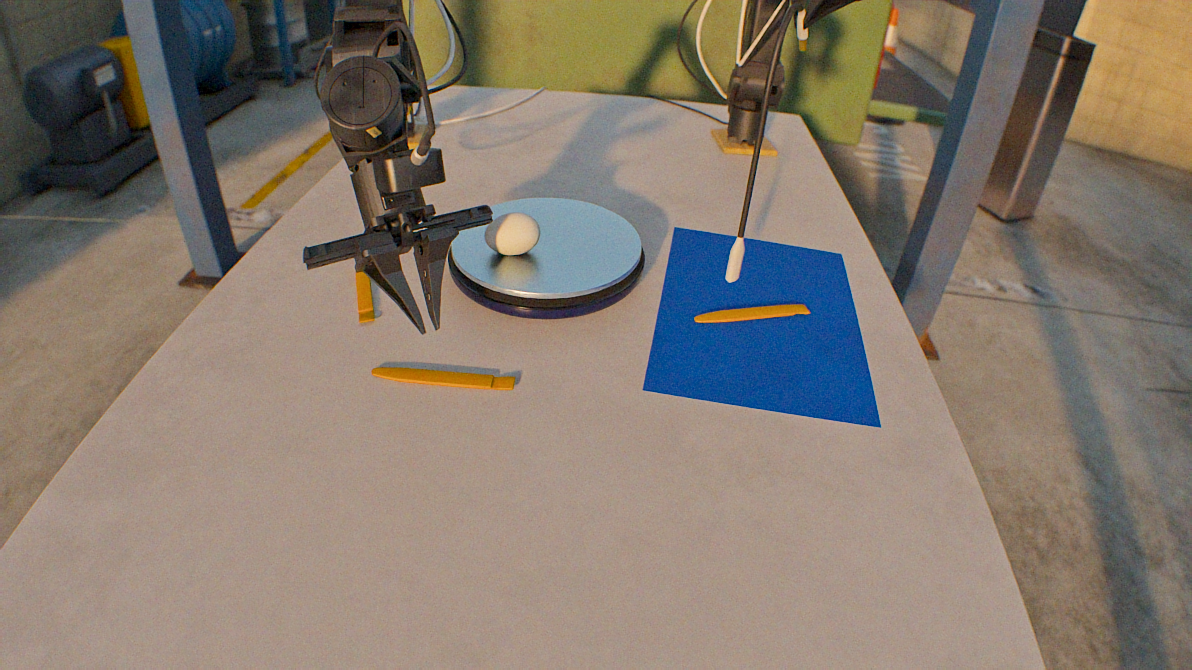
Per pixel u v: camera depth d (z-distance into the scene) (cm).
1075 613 110.7
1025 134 241.7
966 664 33.8
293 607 35.4
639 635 35.9
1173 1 319.6
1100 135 390.8
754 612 37.3
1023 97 237.6
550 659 34.4
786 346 59.0
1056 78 220.7
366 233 50.8
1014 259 236.6
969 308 204.1
